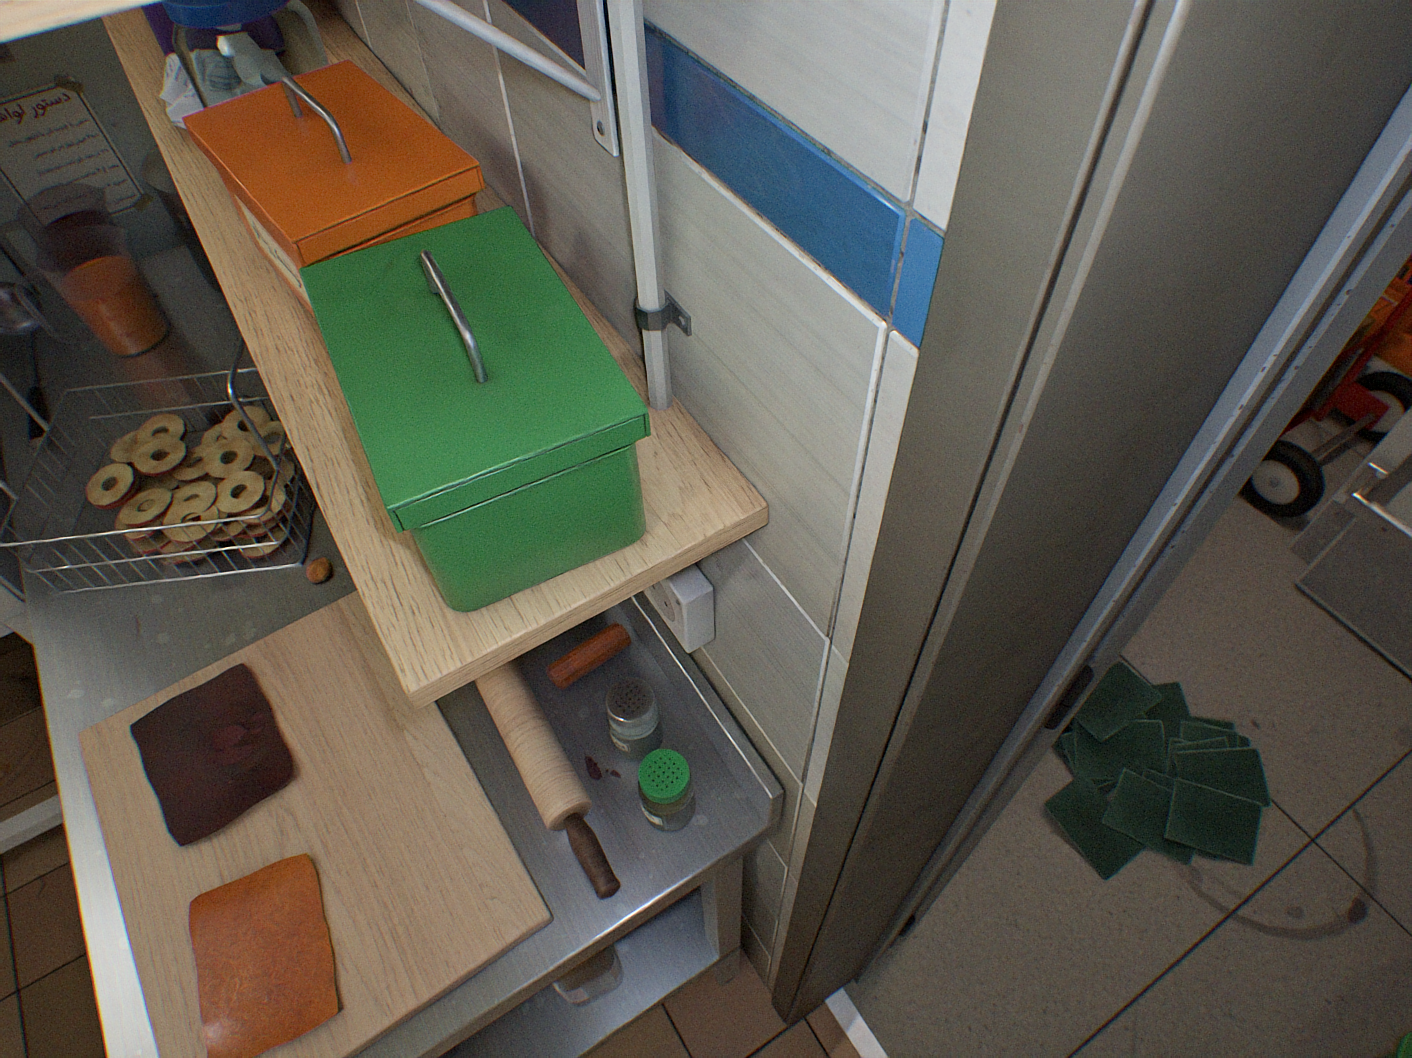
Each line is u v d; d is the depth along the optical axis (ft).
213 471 3.479
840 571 1.562
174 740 2.868
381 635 1.525
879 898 3.084
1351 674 6.151
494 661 1.531
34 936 5.266
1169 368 1.063
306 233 1.660
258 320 2.059
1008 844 5.494
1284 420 1.577
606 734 2.938
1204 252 0.890
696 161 1.350
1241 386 1.213
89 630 3.230
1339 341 1.421
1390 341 7.186
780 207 1.188
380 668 3.027
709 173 1.332
